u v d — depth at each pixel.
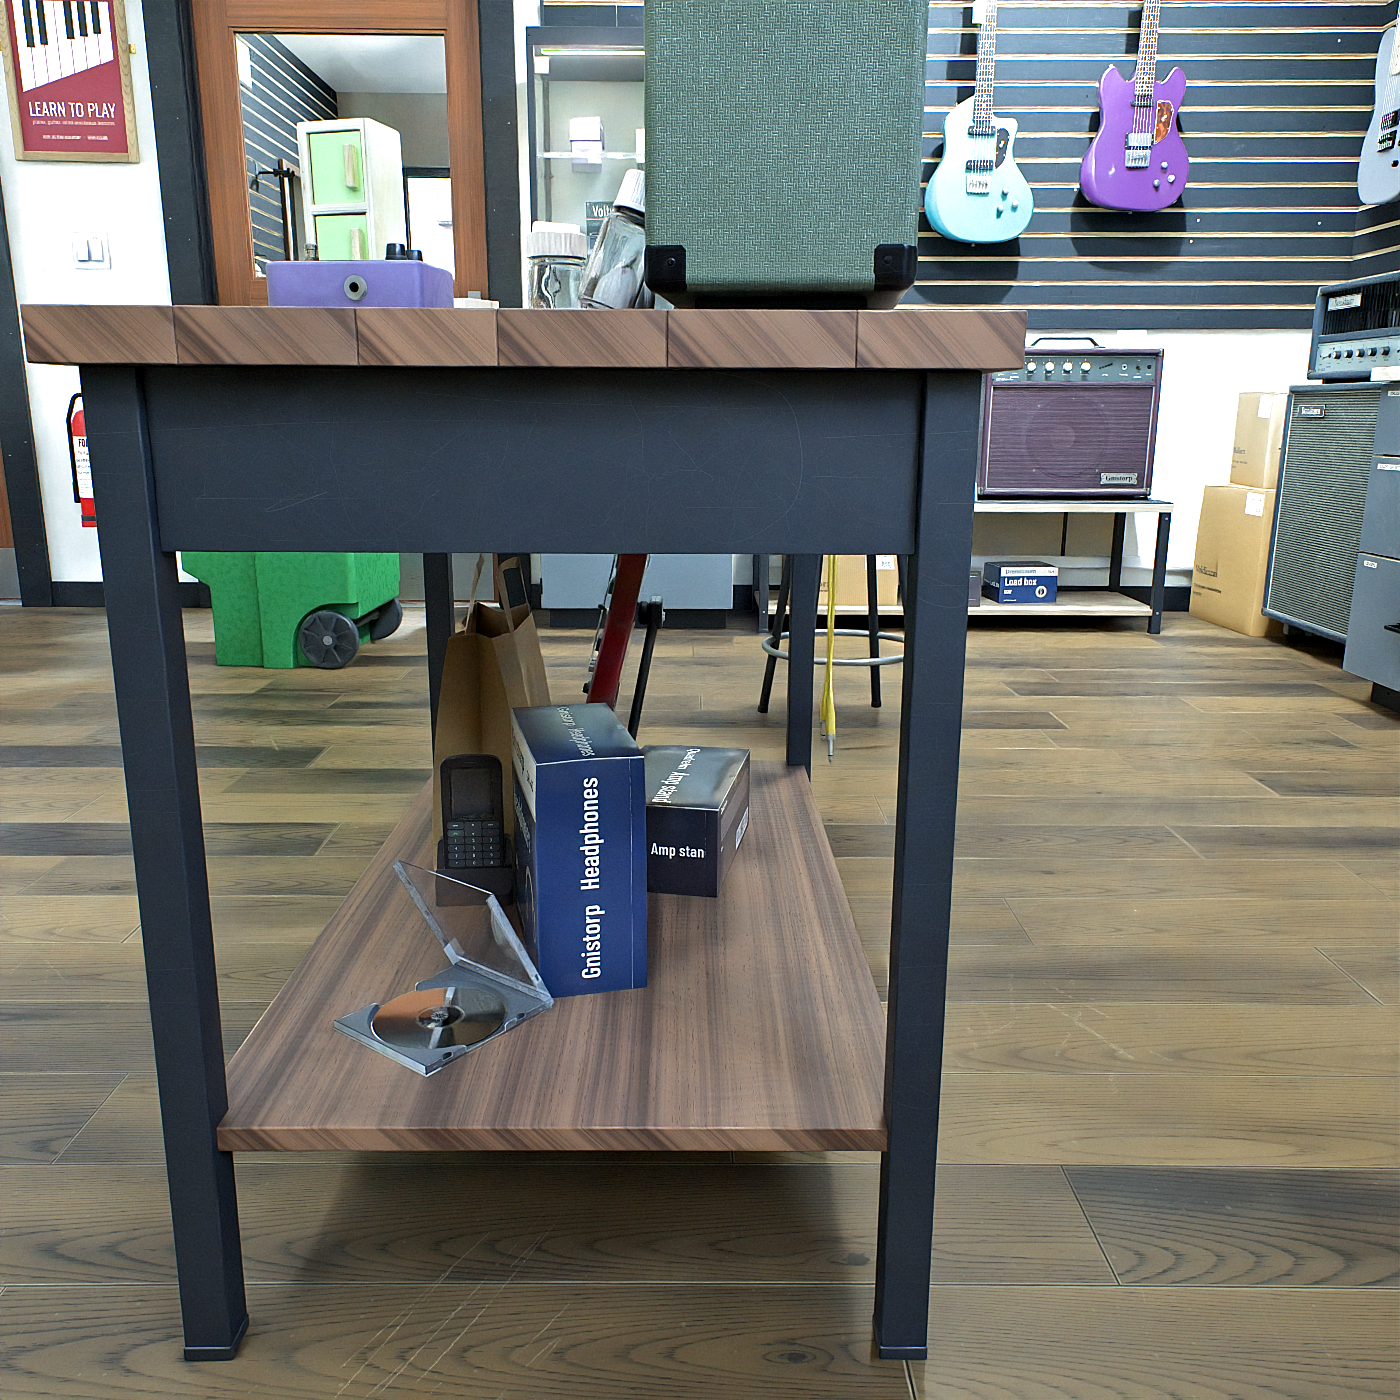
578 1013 1.038
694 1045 0.987
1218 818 2.117
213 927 1.656
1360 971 1.544
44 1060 1.321
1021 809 2.158
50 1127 1.199
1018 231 3.866
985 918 1.695
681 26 0.717
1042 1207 1.084
